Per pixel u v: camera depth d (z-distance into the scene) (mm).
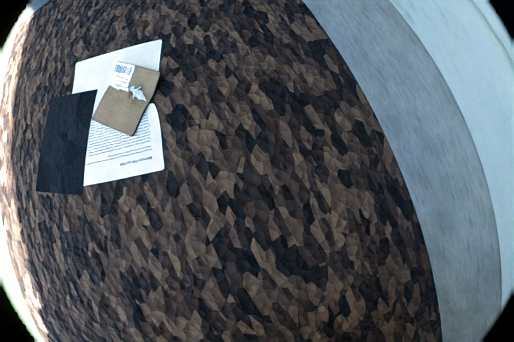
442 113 277
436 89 271
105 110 416
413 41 271
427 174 352
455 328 311
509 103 156
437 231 357
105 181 396
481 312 238
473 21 158
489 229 229
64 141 405
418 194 391
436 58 241
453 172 289
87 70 437
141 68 420
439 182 327
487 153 210
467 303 280
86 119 416
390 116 400
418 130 341
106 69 439
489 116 192
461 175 273
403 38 287
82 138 408
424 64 272
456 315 312
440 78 255
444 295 353
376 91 411
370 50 374
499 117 177
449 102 256
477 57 178
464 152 257
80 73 435
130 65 421
